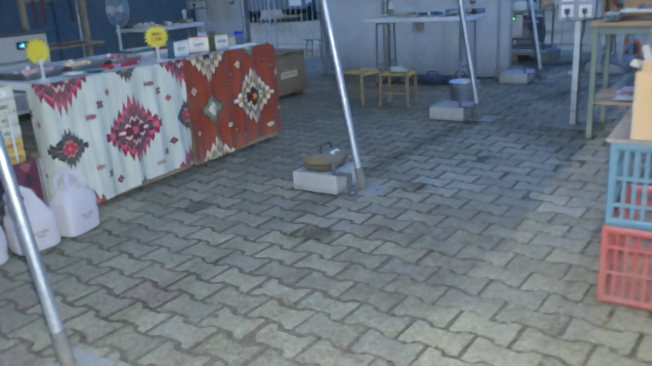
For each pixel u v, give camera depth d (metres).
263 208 3.493
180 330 2.295
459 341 2.122
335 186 3.618
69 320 2.419
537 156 4.157
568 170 3.833
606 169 3.811
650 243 2.651
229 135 4.499
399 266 2.697
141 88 3.819
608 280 2.455
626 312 2.236
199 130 4.265
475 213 3.237
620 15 4.244
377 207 3.403
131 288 2.651
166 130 4.028
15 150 3.233
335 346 2.140
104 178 3.624
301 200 3.591
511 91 6.406
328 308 2.386
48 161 3.413
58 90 3.345
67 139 3.427
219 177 4.119
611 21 4.246
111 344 2.235
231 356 2.115
